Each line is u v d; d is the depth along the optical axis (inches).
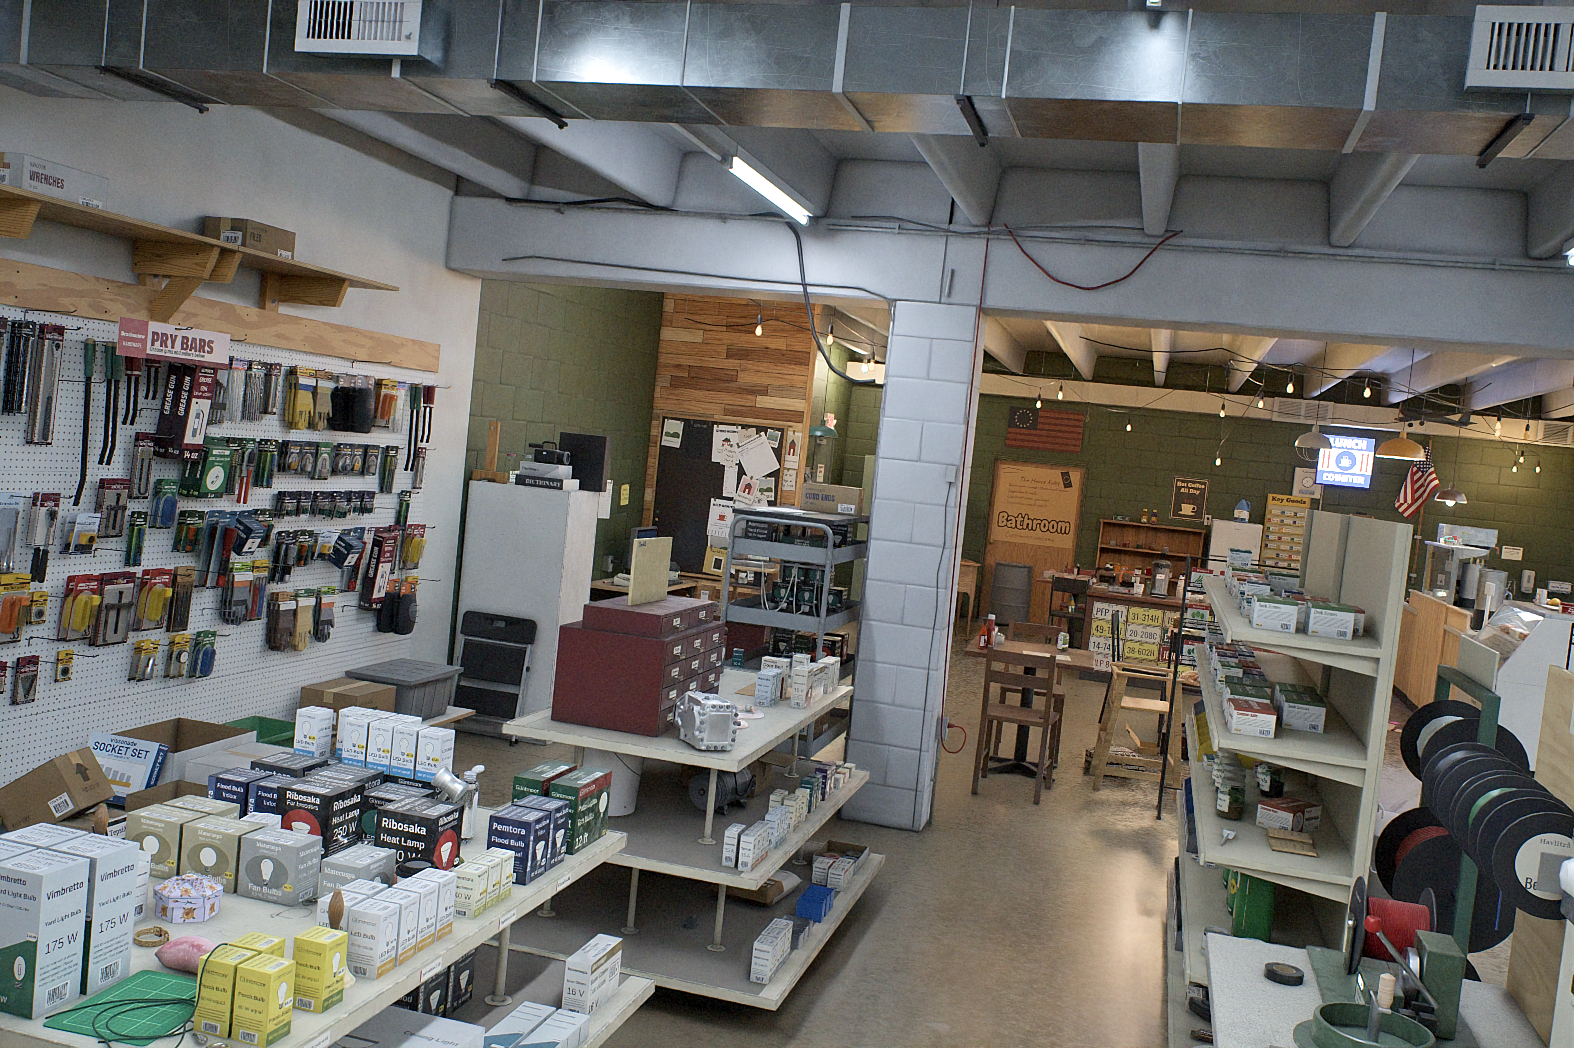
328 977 87.79
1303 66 123.19
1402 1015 92.26
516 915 110.66
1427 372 505.47
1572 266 223.39
